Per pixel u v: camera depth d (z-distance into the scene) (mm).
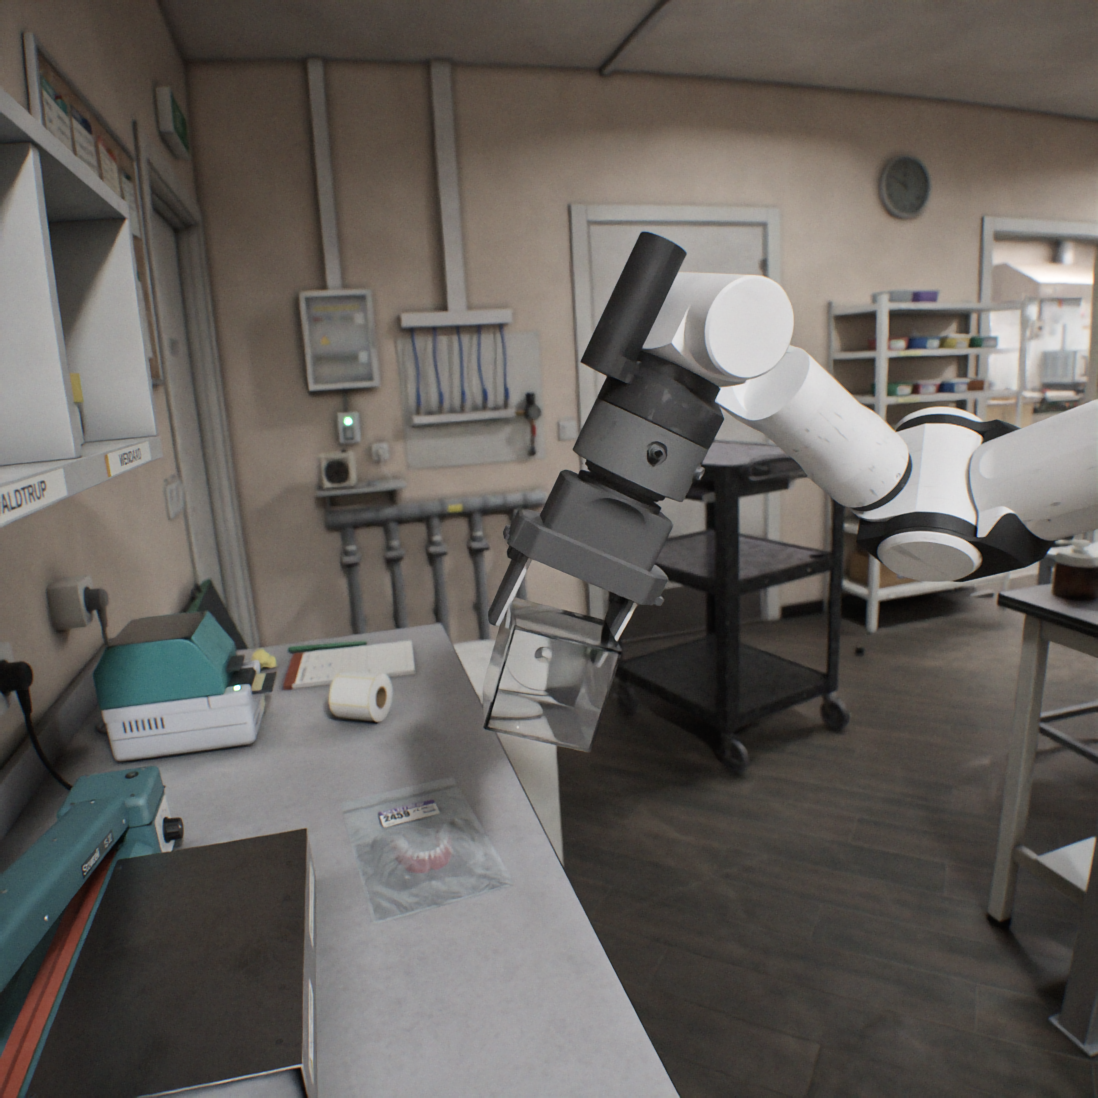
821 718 2937
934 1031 1496
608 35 2904
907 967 1677
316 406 3240
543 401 3511
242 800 878
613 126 3335
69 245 665
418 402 3281
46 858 538
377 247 3174
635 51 3072
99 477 530
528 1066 511
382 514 3314
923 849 2097
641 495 528
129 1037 471
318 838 797
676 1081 1436
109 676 939
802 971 1695
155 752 973
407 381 3320
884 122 3690
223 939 565
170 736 974
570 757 2758
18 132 428
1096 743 2580
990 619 3892
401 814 823
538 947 627
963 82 3492
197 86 2854
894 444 584
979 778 2431
